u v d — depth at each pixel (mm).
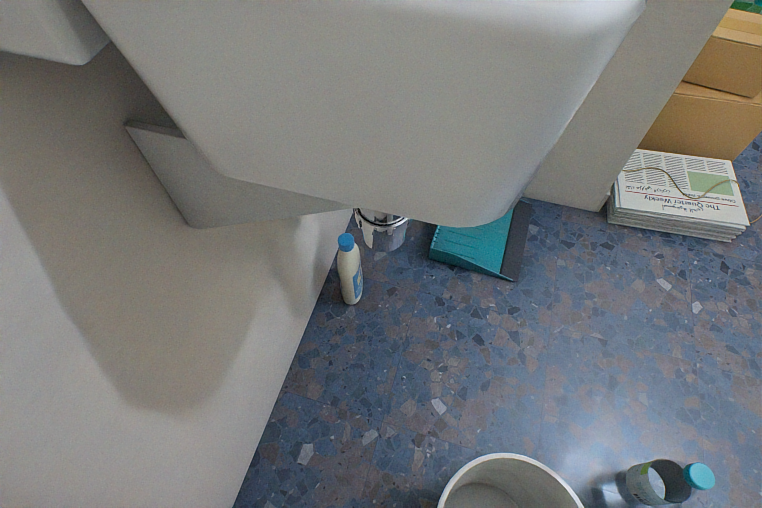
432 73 167
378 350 952
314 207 366
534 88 162
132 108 357
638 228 1107
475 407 886
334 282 1041
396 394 902
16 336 305
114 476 447
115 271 381
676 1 703
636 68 808
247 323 674
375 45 163
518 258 1065
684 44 751
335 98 193
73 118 308
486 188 223
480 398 895
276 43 176
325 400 898
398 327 979
